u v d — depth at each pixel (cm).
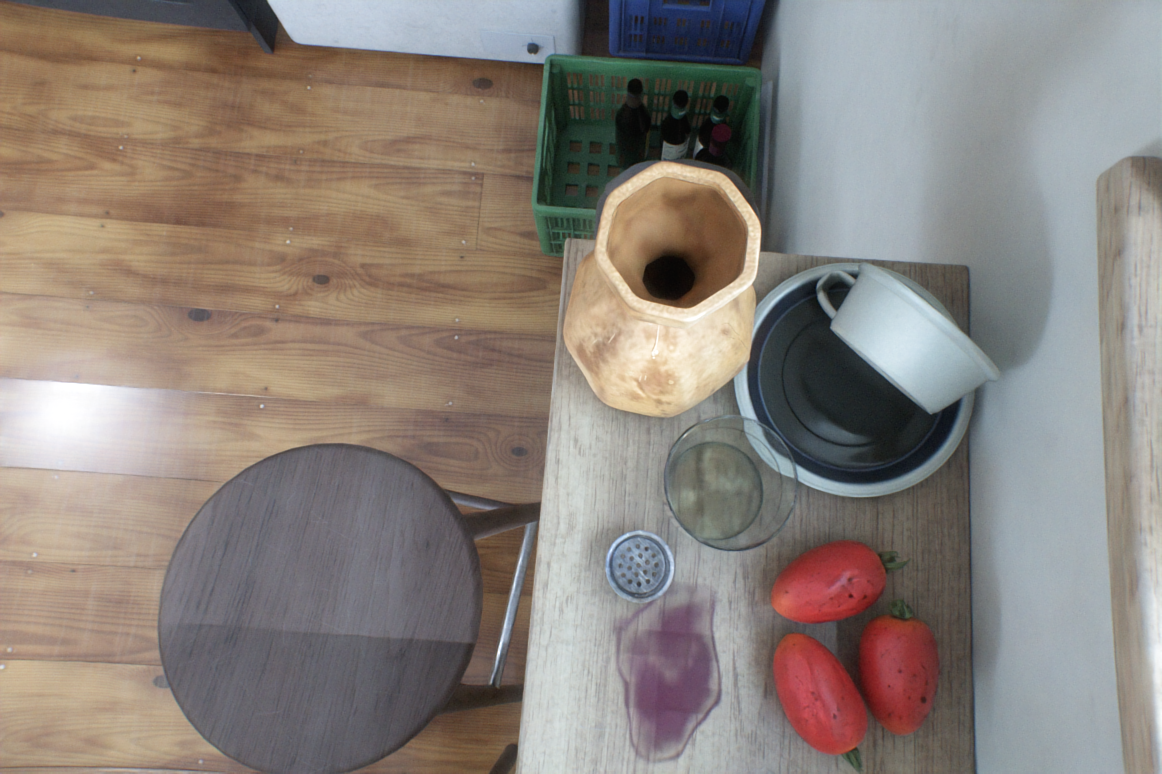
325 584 83.4
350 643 82.3
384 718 80.8
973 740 53.9
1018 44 55.5
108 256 167.6
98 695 152.0
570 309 51.0
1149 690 35.0
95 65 175.3
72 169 171.1
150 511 158.1
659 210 43.2
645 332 46.2
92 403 162.0
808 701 49.9
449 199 169.7
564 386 58.2
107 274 166.9
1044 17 52.4
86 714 151.4
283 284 166.4
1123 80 43.5
